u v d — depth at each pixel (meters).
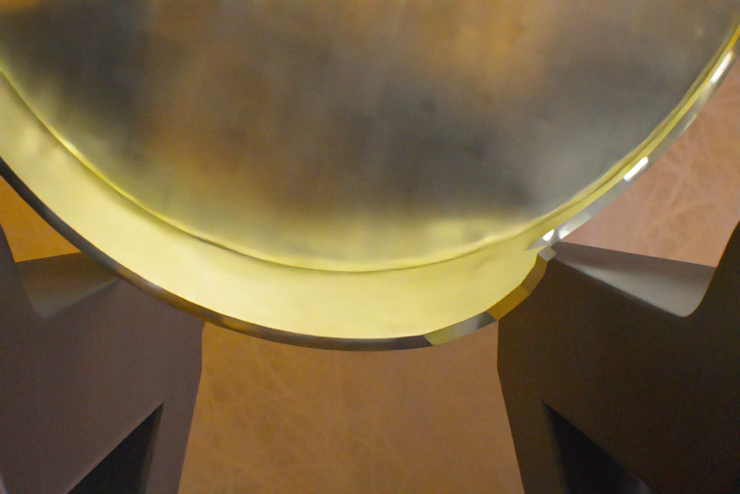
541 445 0.147
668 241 0.232
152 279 0.129
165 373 0.146
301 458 0.243
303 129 0.140
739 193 0.230
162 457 0.146
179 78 0.138
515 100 0.140
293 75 0.139
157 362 0.143
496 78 0.140
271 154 0.140
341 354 0.238
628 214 0.231
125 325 0.130
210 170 0.140
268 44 0.138
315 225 0.141
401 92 0.140
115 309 0.127
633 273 0.132
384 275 0.141
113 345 0.127
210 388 0.240
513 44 0.140
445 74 0.140
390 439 0.242
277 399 0.240
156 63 0.138
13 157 0.128
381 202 0.141
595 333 0.129
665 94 0.141
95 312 0.121
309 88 0.139
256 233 0.141
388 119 0.140
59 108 0.138
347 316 0.134
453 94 0.140
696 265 0.136
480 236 0.142
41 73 0.137
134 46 0.138
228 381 0.239
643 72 0.141
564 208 0.142
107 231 0.131
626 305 0.121
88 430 0.119
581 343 0.133
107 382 0.125
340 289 0.138
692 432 0.107
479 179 0.141
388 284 0.139
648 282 0.126
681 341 0.109
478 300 0.134
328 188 0.141
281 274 0.139
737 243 0.098
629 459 0.121
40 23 0.137
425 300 0.136
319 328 0.131
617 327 0.123
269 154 0.140
